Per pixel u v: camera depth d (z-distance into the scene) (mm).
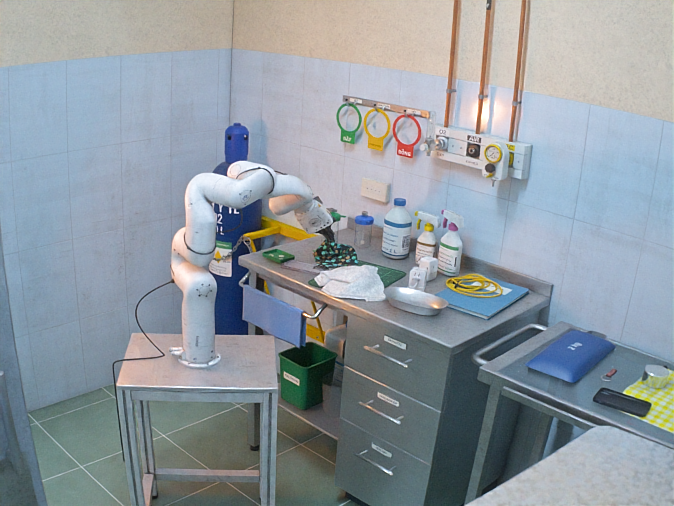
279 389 2950
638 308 2207
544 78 2256
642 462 1416
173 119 3200
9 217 2791
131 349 2284
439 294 2379
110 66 2893
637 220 2145
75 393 3275
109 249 3182
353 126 2889
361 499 2557
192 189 2061
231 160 3149
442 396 2173
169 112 3173
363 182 2892
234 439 3051
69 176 2930
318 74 2951
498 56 2355
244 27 3197
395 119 2733
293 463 2912
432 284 2497
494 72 2383
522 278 2488
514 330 2361
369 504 2532
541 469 1405
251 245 3202
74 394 3273
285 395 2853
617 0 1997
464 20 2408
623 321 2257
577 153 2242
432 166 2667
